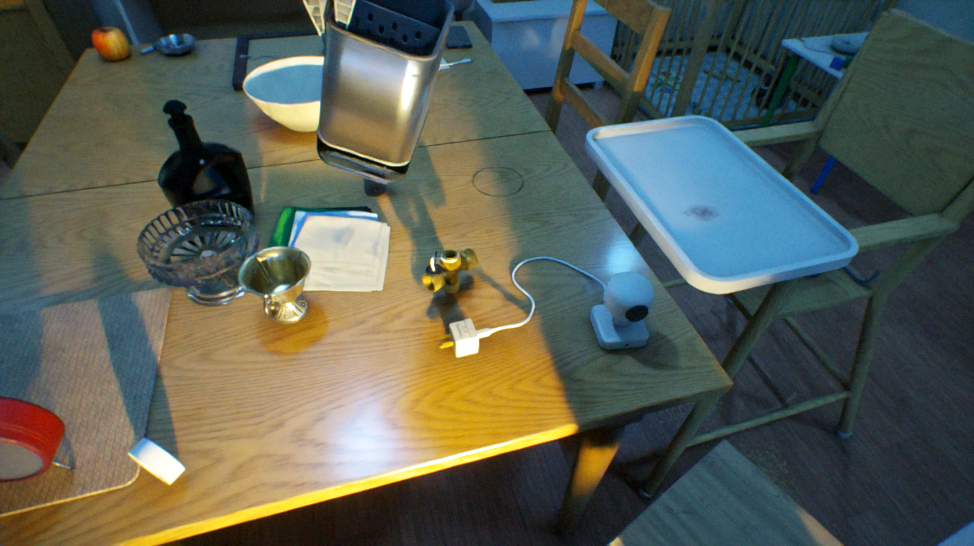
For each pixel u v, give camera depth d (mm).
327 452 600
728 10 3290
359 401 648
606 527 1277
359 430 621
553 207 940
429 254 842
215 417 627
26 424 506
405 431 622
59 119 1102
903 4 2364
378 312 752
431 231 882
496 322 746
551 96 1638
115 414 621
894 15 982
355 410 639
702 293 1851
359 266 804
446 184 979
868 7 2425
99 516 543
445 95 1233
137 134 1070
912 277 1944
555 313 761
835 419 1509
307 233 839
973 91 882
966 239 2113
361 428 623
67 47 2060
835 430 1477
